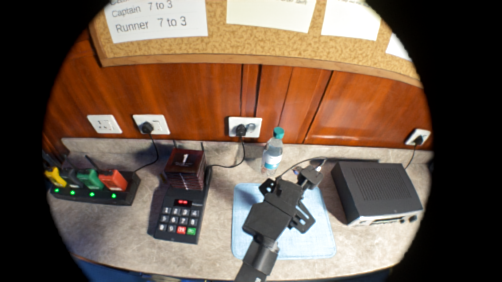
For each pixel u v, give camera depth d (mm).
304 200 588
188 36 385
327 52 401
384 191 527
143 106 566
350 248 482
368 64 413
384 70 412
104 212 536
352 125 604
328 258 466
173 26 366
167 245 484
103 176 487
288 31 371
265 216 272
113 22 347
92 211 535
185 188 566
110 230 499
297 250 481
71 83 486
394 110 540
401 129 604
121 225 513
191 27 369
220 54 412
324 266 452
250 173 660
